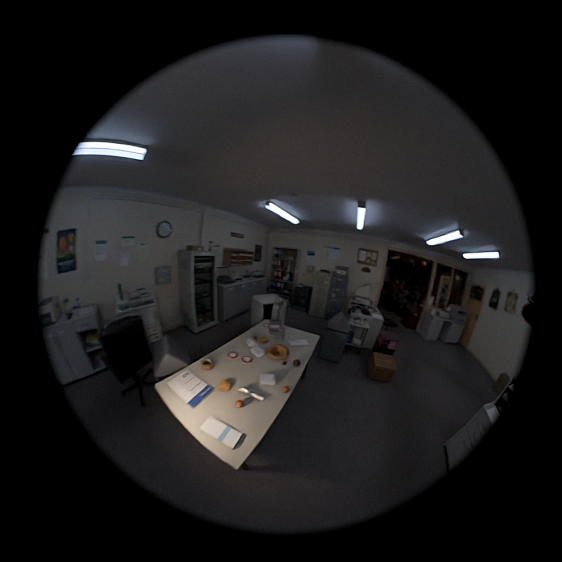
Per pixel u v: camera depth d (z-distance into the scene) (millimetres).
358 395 1452
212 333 2569
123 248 1235
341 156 866
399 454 446
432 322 2598
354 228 3292
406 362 2003
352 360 2234
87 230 547
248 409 668
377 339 2369
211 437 414
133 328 767
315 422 1102
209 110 370
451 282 2605
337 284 3729
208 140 688
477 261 1519
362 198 1581
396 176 856
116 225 1017
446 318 2454
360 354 2406
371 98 217
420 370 1684
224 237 3266
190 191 1713
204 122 471
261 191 1894
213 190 1795
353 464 530
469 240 1066
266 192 1925
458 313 2177
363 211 1812
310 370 1980
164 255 1988
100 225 748
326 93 277
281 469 553
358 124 459
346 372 1934
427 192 822
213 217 2800
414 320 3453
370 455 578
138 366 787
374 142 572
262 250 4927
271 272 4912
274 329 1066
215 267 2598
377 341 2331
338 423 1065
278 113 484
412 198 1080
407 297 7735
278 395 818
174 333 2216
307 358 1263
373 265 3767
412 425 737
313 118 504
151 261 1770
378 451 593
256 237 4452
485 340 1059
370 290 3243
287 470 544
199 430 429
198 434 402
